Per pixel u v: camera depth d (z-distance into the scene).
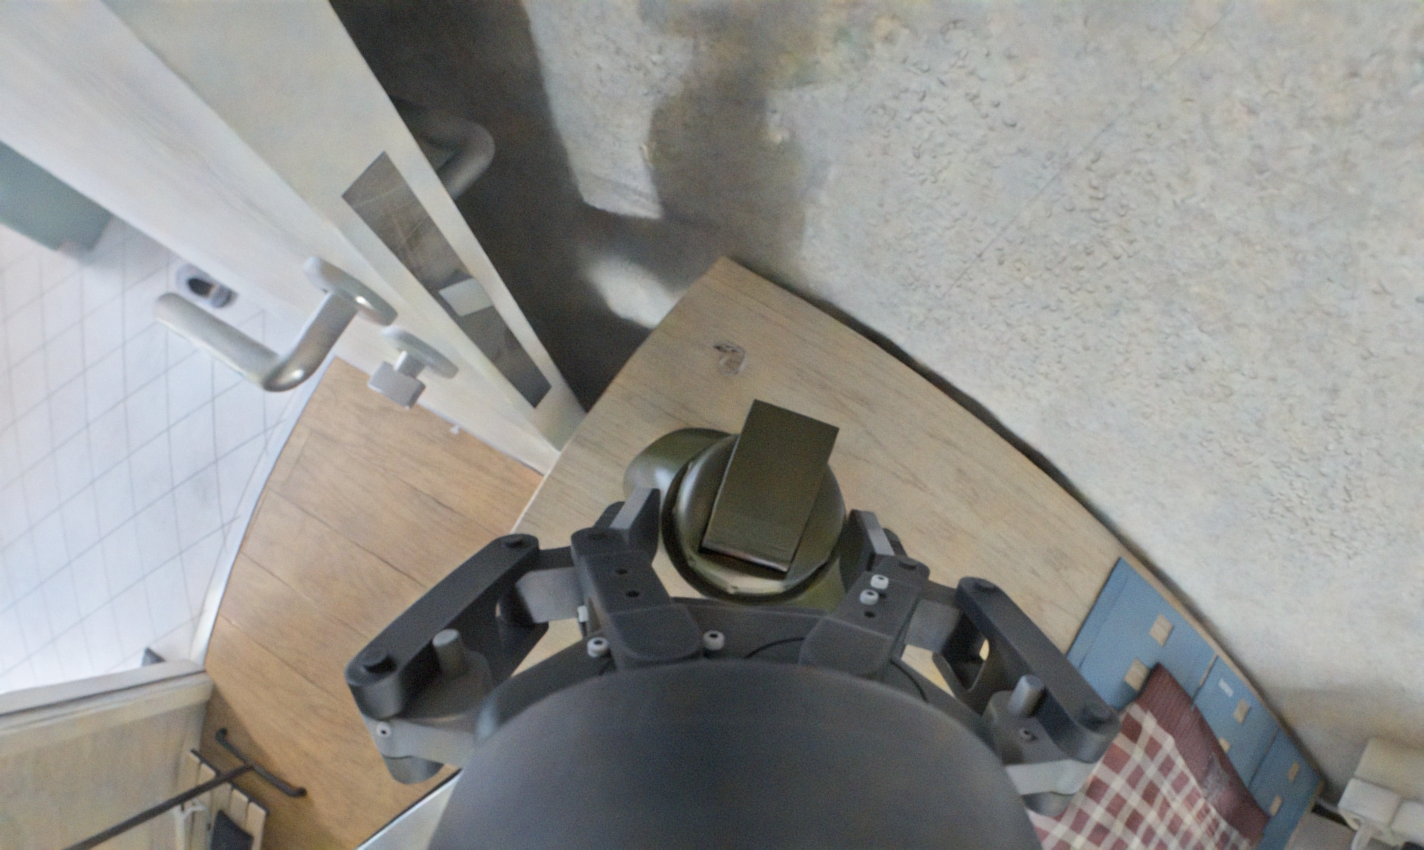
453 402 0.452
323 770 1.055
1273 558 0.308
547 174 0.257
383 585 1.015
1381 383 0.136
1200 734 0.464
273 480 0.864
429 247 0.121
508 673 0.107
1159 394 0.247
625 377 0.306
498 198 0.301
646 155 0.220
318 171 0.061
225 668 0.919
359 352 0.437
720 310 0.308
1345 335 0.131
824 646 0.081
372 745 1.081
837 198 0.219
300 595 0.955
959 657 0.135
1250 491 0.267
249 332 0.721
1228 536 0.325
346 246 0.091
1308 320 0.139
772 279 0.327
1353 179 0.073
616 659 0.079
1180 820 0.483
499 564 0.098
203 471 0.780
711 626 0.095
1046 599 0.407
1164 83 0.082
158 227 0.163
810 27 0.107
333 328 0.138
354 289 0.126
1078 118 0.113
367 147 0.066
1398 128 0.051
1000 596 0.126
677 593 0.346
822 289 0.316
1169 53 0.071
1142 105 0.094
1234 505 0.291
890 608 0.100
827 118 0.161
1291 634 0.373
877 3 0.090
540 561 0.111
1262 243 0.121
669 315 0.301
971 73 0.111
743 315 0.312
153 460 0.706
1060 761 0.095
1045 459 0.389
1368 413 0.155
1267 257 0.125
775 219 0.256
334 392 0.862
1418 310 0.096
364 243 0.094
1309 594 0.310
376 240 0.098
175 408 0.694
